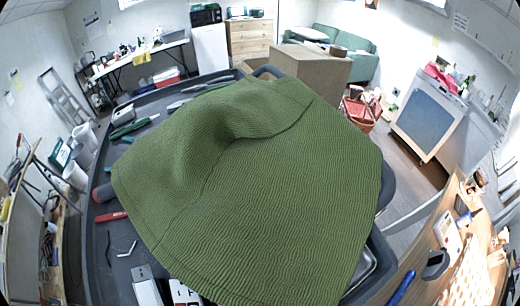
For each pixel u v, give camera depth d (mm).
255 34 2263
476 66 573
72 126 1224
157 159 260
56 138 946
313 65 687
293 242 179
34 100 529
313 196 215
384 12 1428
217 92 392
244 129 269
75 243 691
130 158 253
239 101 345
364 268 155
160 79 1900
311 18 2682
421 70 899
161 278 146
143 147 278
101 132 1648
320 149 255
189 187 224
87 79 1478
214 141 264
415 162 1302
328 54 750
